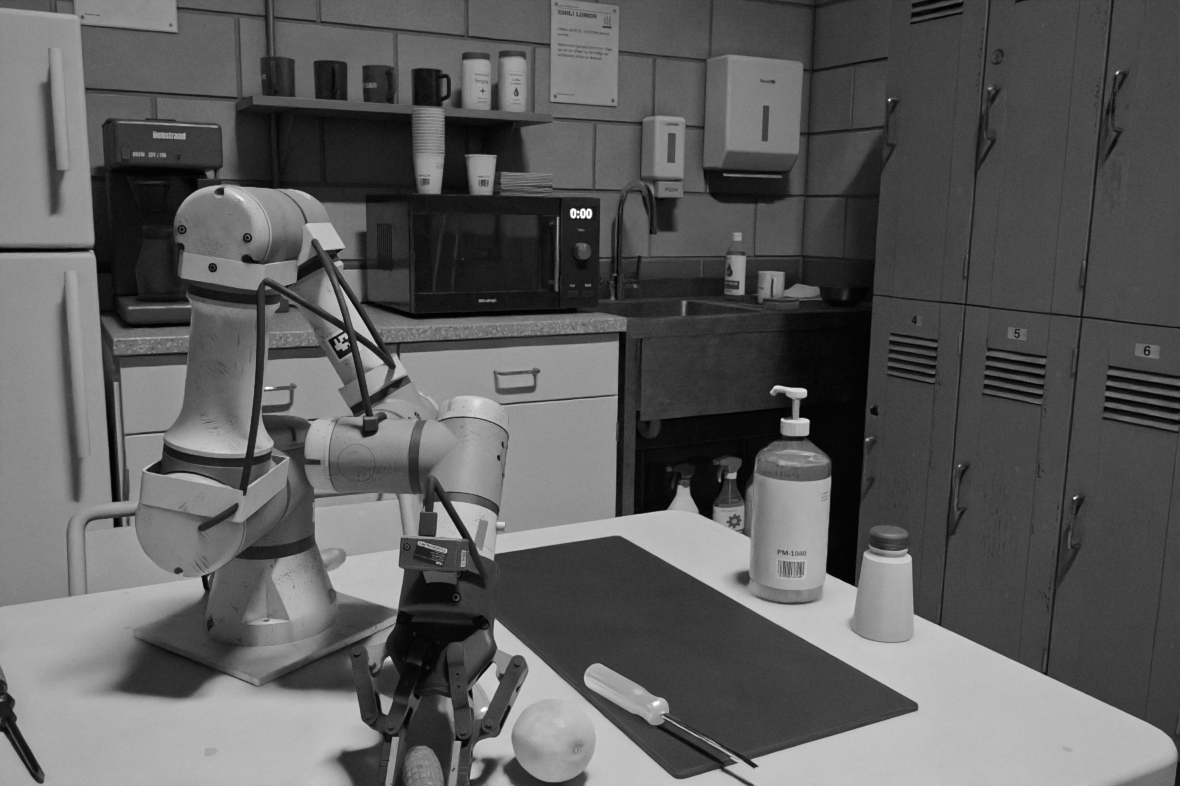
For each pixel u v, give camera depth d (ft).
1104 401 6.883
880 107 10.206
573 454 8.210
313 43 8.603
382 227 8.336
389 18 8.868
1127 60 6.577
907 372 8.455
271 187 8.627
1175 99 6.320
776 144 10.480
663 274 10.594
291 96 8.081
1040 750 2.694
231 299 2.701
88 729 2.730
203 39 8.203
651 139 10.017
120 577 4.380
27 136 5.903
